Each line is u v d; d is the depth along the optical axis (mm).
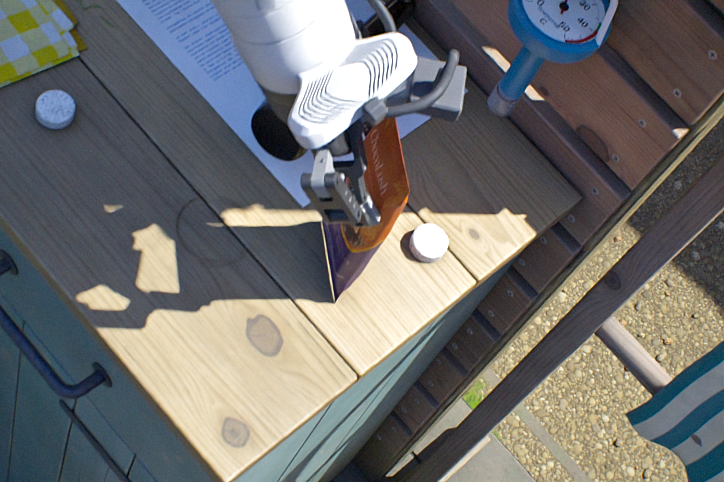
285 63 830
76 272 1072
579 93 1167
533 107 1224
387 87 831
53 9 1166
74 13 1180
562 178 1235
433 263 1160
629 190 1210
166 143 1145
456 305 1306
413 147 1208
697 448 1398
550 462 2090
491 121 1243
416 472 1904
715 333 2275
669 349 2237
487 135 1235
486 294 1430
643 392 2188
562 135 1218
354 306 1122
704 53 1036
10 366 1368
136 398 1120
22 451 1533
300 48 823
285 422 1061
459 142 1223
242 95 1185
